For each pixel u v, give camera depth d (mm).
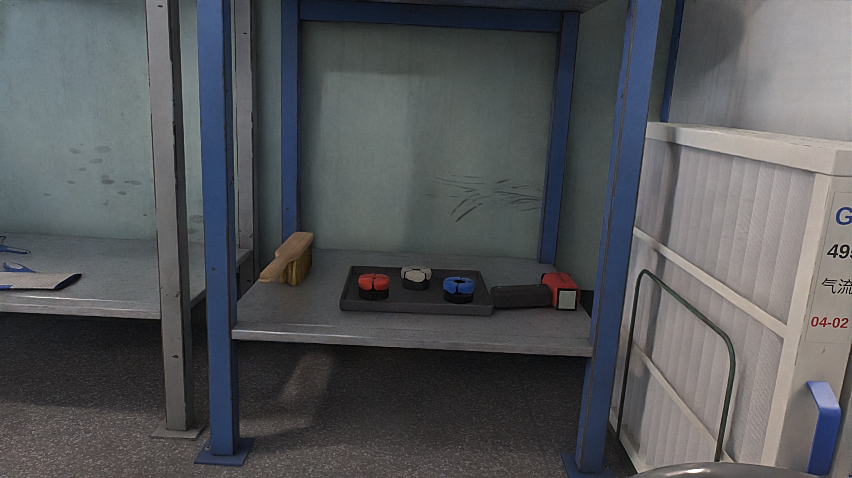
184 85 1283
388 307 965
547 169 1269
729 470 519
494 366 1272
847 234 517
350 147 1308
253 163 1268
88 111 1297
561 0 1075
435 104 1286
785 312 569
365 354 1298
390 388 1155
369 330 894
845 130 665
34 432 957
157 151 873
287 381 1163
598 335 865
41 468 871
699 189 771
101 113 1298
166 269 912
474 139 1301
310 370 1213
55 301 947
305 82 1279
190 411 981
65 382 1117
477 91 1279
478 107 1287
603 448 904
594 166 1312
